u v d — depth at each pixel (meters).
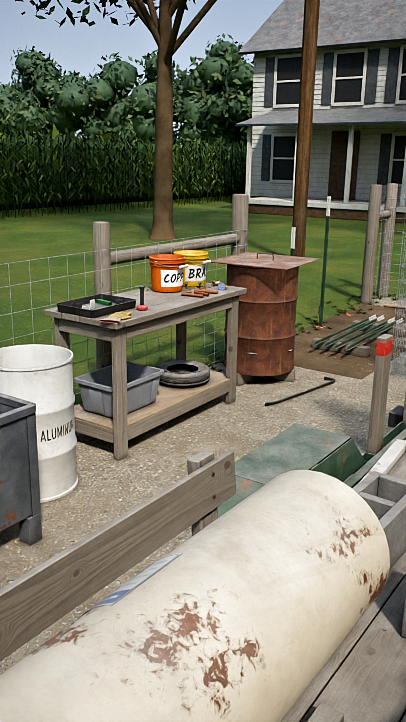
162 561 1.547
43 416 3.532
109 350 4.823
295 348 6.666
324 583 1.595
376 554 1.802
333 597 1.604
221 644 1.320
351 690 1.729
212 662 1.286
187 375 4.813
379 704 1.688
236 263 5.303
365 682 1.756
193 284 4.959
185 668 1.247
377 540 1.820
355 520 1.794
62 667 1.191
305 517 1.715
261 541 1.590
